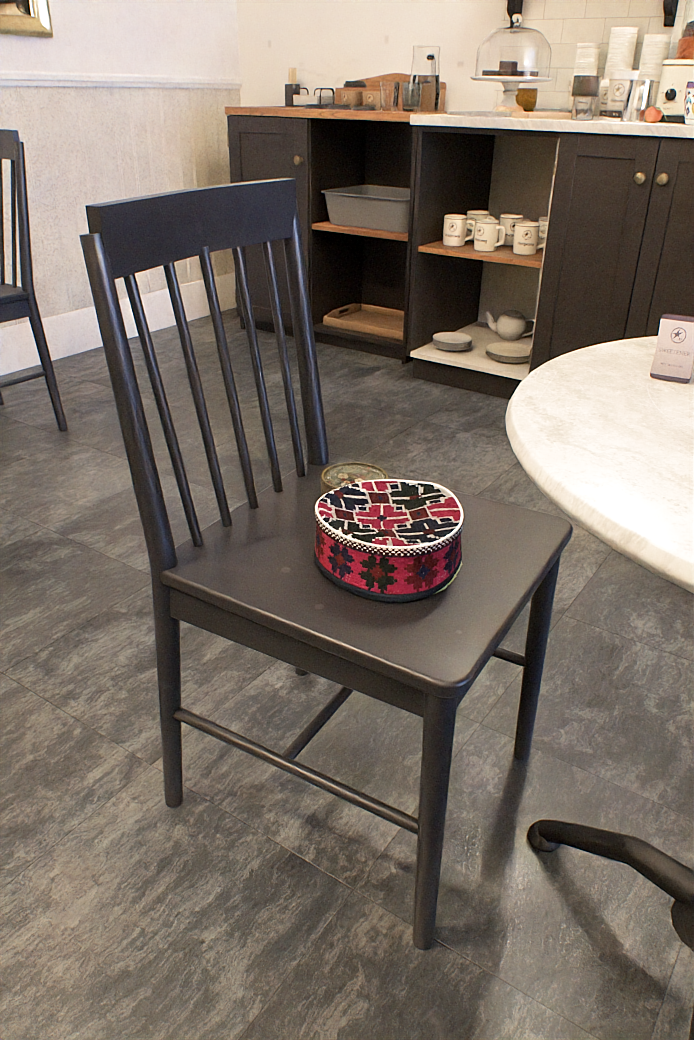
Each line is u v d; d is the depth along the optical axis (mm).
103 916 1063
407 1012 958
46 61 2821
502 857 1156
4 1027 934
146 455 925
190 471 2295
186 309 3728
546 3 2772
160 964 1006
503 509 1144
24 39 2731
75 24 2871
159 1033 932
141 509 952
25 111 2810
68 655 1548
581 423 661
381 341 3241
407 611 917
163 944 1030
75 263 3166
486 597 945
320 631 880
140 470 928
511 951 1029
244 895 1095
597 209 2384
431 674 819
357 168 3360
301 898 1092
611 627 1660
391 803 1241
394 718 1409
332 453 2425
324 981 990
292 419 1191
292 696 1456
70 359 3208
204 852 1155
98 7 2926
